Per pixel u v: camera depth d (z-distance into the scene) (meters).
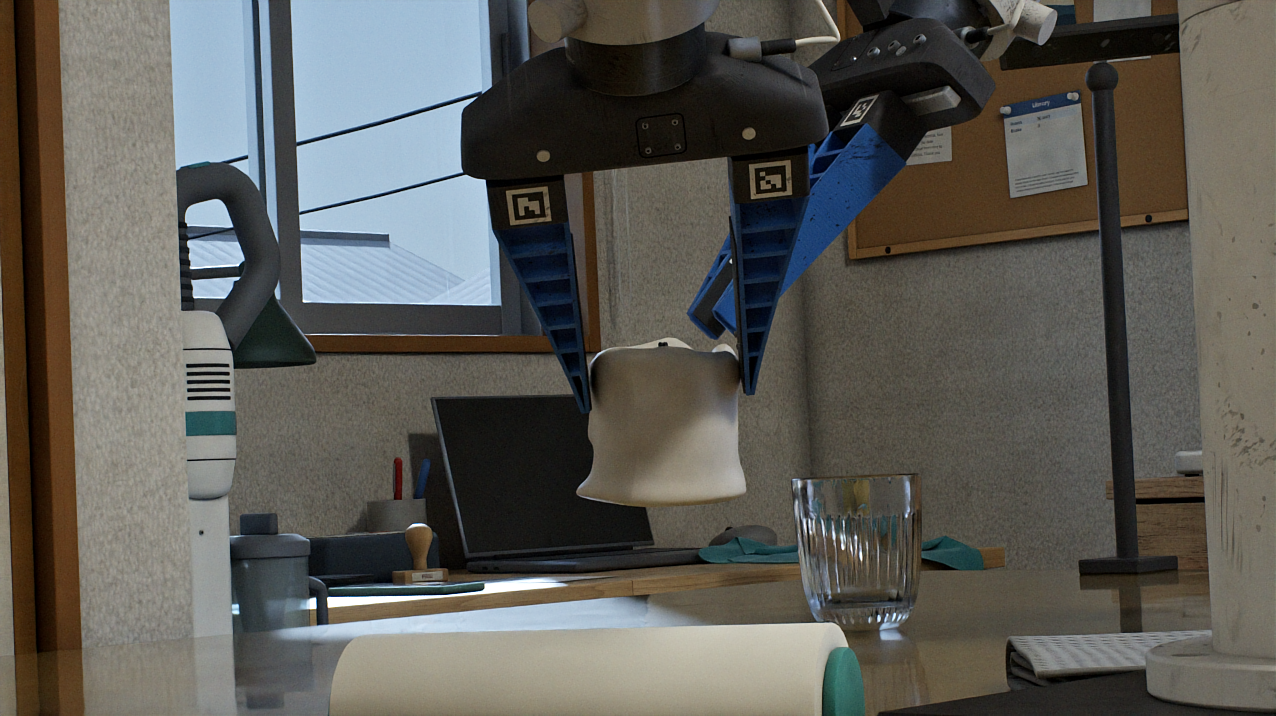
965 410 3.543
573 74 1.062
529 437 3.205
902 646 1.400
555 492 3.201
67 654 1.670
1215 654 0.572
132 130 1.837
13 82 1.784
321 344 3.110
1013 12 1.254
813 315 3.742
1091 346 3.393
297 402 3.090
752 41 1.071
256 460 3.042
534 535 3.155
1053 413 3.437
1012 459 3.486
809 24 3.747
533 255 1.114
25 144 1.783
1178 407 3.297
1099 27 2.124
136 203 1.835
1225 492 0.570
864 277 3.673
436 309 3.412
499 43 3.522
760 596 1.999
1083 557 3.403
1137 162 3.328
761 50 1.072
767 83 1.067
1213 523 0.579
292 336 2.638
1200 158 0.576
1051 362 3.439
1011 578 2.102
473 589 2.576
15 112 1.783
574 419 3.263
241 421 3.030
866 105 1.214
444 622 1.840
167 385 1.844
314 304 3.267
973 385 3.533
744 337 1.153
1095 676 1.006
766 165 1.094
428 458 3.231
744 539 3.106
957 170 3.538
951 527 3.561
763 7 3.738
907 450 3.617
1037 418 3.456
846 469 3.698
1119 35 2.116
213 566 2.026
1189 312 3.285
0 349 1.765
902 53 1.207
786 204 1.127
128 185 1.832
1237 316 0.563
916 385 3.605
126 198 1.830
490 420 3.175
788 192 1.103
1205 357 0.579
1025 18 1.253
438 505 3.238
